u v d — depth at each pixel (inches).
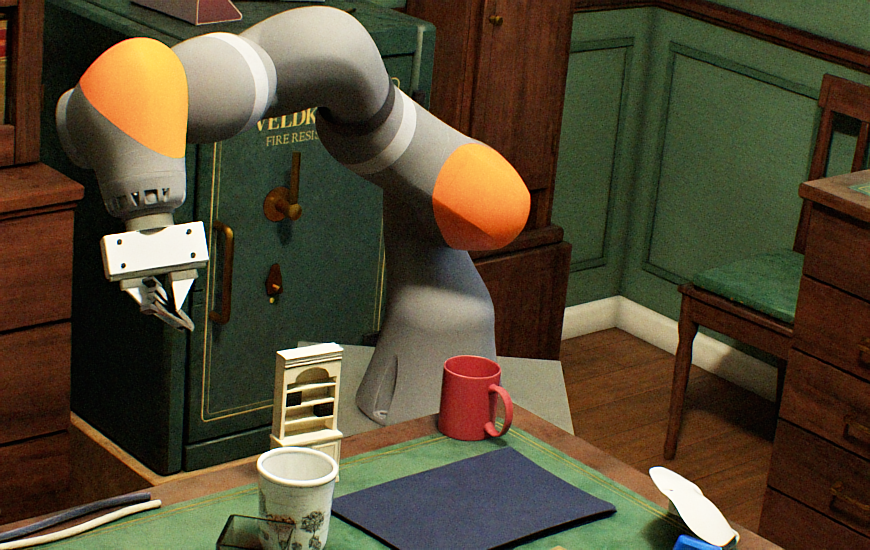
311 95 100.06
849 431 140.25
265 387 145.14
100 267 143.21
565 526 95.29
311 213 142.55
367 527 93.16
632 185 200.53
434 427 105.75
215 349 140.72
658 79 195.28
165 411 139.53
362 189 145.09
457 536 92.55
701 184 193.00
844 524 142.09
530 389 122.67
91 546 89.23
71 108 86.87
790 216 184.44
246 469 98.72
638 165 199.55
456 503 95.55
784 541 147.03
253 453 146.26
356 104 101.69
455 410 103.91
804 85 180.38
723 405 187.37
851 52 174.56
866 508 138.40
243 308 141.21
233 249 136.25
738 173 188.85
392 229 114.54
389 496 96.10
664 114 195.06
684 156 194.21
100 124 85.66
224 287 137.03
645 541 94.85
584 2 186.14
